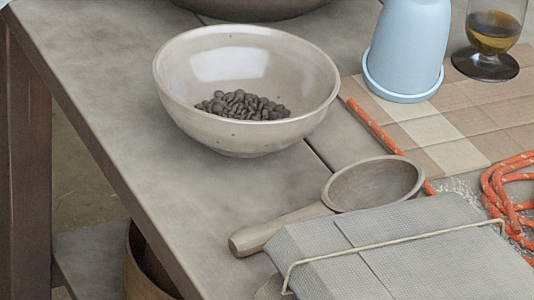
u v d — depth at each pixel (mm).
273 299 961
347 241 954
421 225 976
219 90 1195
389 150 1173
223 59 1206
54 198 2056
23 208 1622
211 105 1172
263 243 1035
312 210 1061
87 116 1179
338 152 1170
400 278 923
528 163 1176
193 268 1021
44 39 1280
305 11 1341
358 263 934
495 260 950
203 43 1194
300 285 925
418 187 1079
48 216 1647
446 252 952
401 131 1199
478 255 953
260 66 1209
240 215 1082
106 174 1152
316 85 1178
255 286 1011
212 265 1026
